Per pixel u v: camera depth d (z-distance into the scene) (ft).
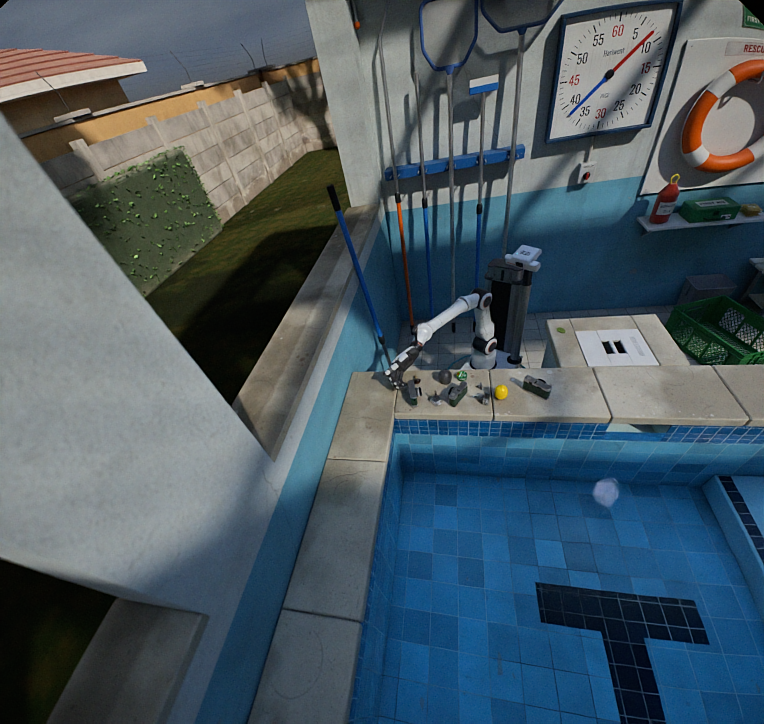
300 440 4.008
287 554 3.698
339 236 7.123
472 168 7.898
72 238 1.670
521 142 7.399
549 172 7.719
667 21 5.631
